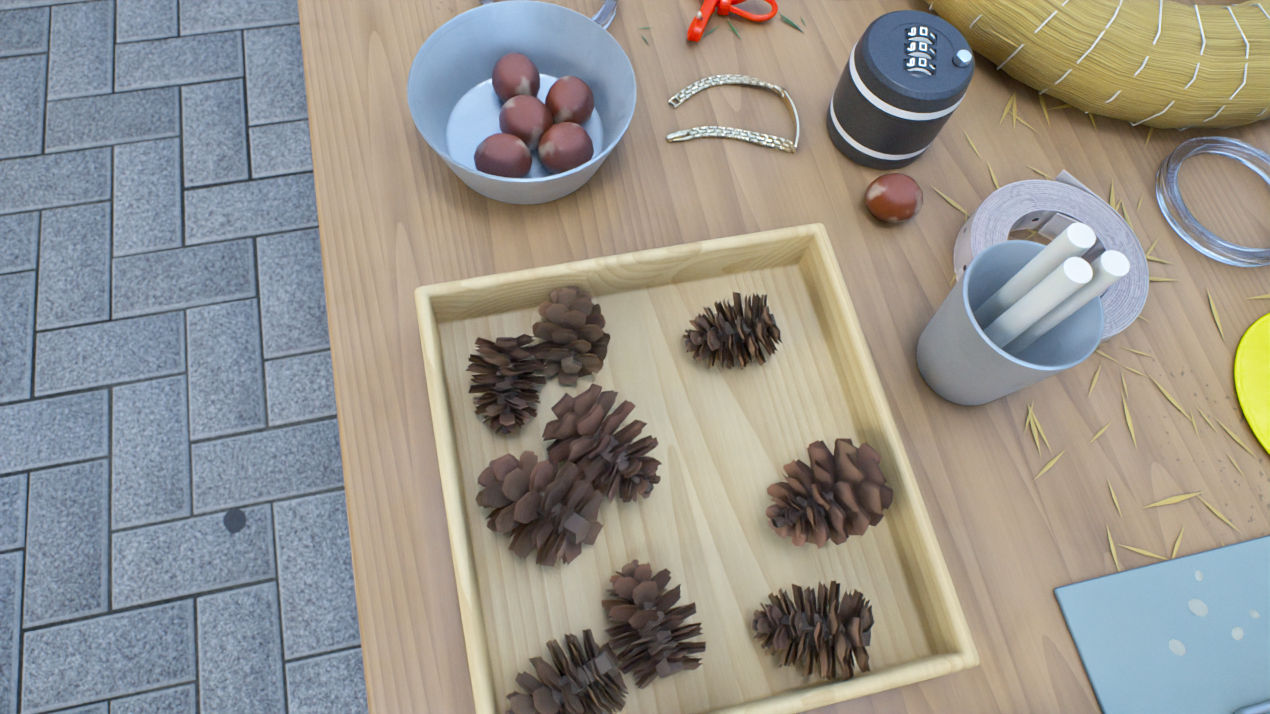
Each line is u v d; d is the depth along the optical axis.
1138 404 0.389
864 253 0.411
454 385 0.363
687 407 0.366
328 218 0.397
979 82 0.459
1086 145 0.447
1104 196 0.435
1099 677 0.336
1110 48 0.414
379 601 0.331
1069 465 0.375
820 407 0.371
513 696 0.303
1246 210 0.438
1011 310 0.326
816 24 0.467
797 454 0.361
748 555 0.343
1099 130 0.452
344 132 0.417
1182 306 0.412
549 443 0.355
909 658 0.331
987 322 0.358
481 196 0.408
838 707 0.328
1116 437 0.382
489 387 0.345
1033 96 0.458
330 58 0.434
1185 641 0.344
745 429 0.364
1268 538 0.364
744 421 0.366
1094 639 0.342
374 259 0.390
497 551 0.336
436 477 0.352
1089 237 0.298
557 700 0.297
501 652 0.321
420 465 0.354
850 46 0.463
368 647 0.324
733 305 0.387
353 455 0.353
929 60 0.381
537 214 0.406
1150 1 0.423
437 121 0.407
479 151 0.391
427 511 0.346
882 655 0.331
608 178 0.417
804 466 0.342
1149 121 0.439
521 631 0.325
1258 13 0.425
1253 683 0.339
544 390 0.365
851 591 0.340
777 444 0.362
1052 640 0.344
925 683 0.334
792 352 0.380
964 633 0.308
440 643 0.327
